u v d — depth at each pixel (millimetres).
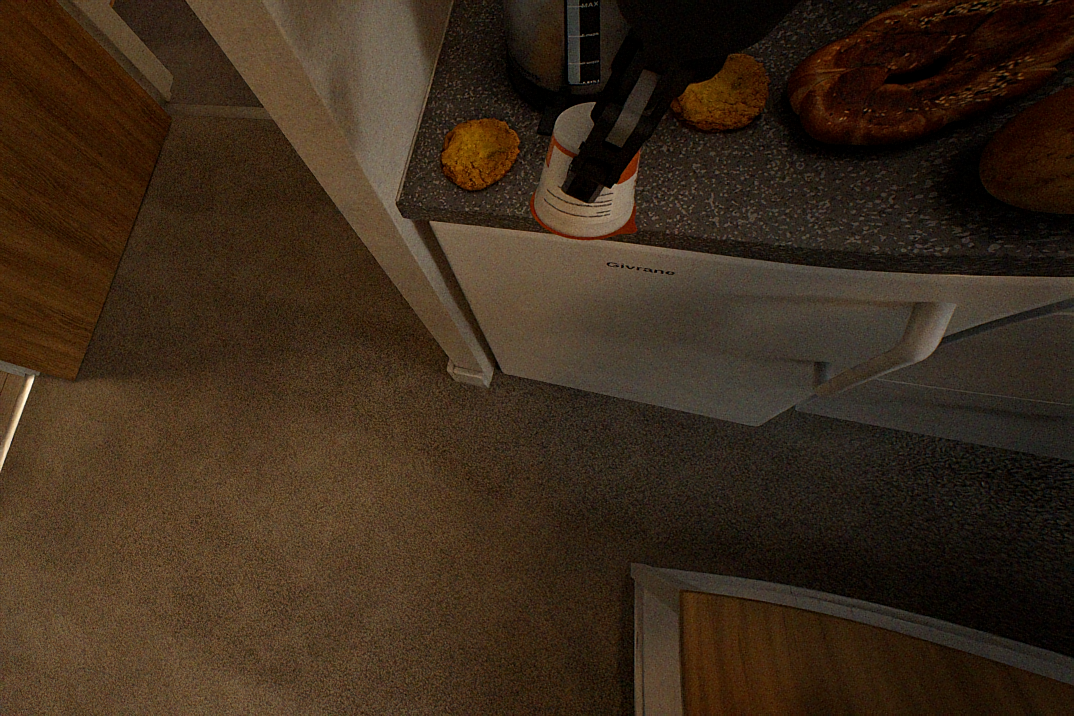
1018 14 530
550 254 748
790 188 572
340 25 530
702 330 836
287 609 1560
